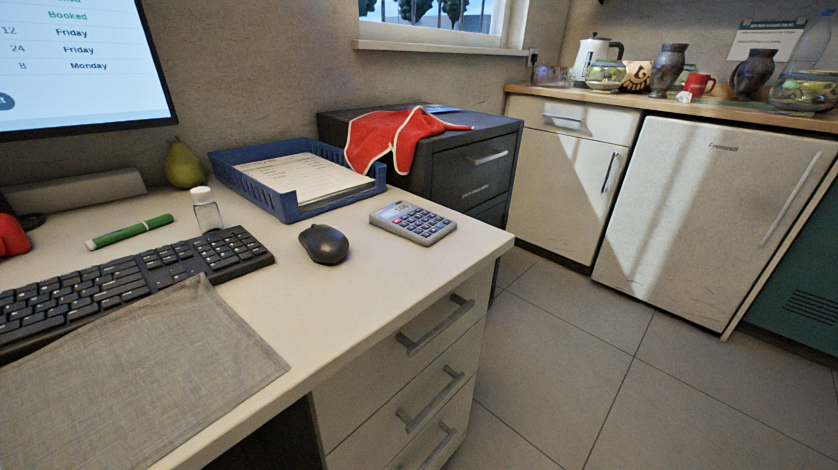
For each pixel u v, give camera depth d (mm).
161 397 314
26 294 398
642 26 1698
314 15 887
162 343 369
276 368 348
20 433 281
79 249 523
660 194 1386
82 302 390
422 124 793
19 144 596
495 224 1150
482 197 1014
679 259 1420
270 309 426
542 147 1661
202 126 790
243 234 542
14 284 445
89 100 544
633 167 1419
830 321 1251
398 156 766
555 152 1626
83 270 442
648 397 1179
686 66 1510
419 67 1220
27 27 475
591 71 1447
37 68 494
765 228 1204
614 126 1420
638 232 1492
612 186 1506
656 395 1187
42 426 287
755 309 1390
